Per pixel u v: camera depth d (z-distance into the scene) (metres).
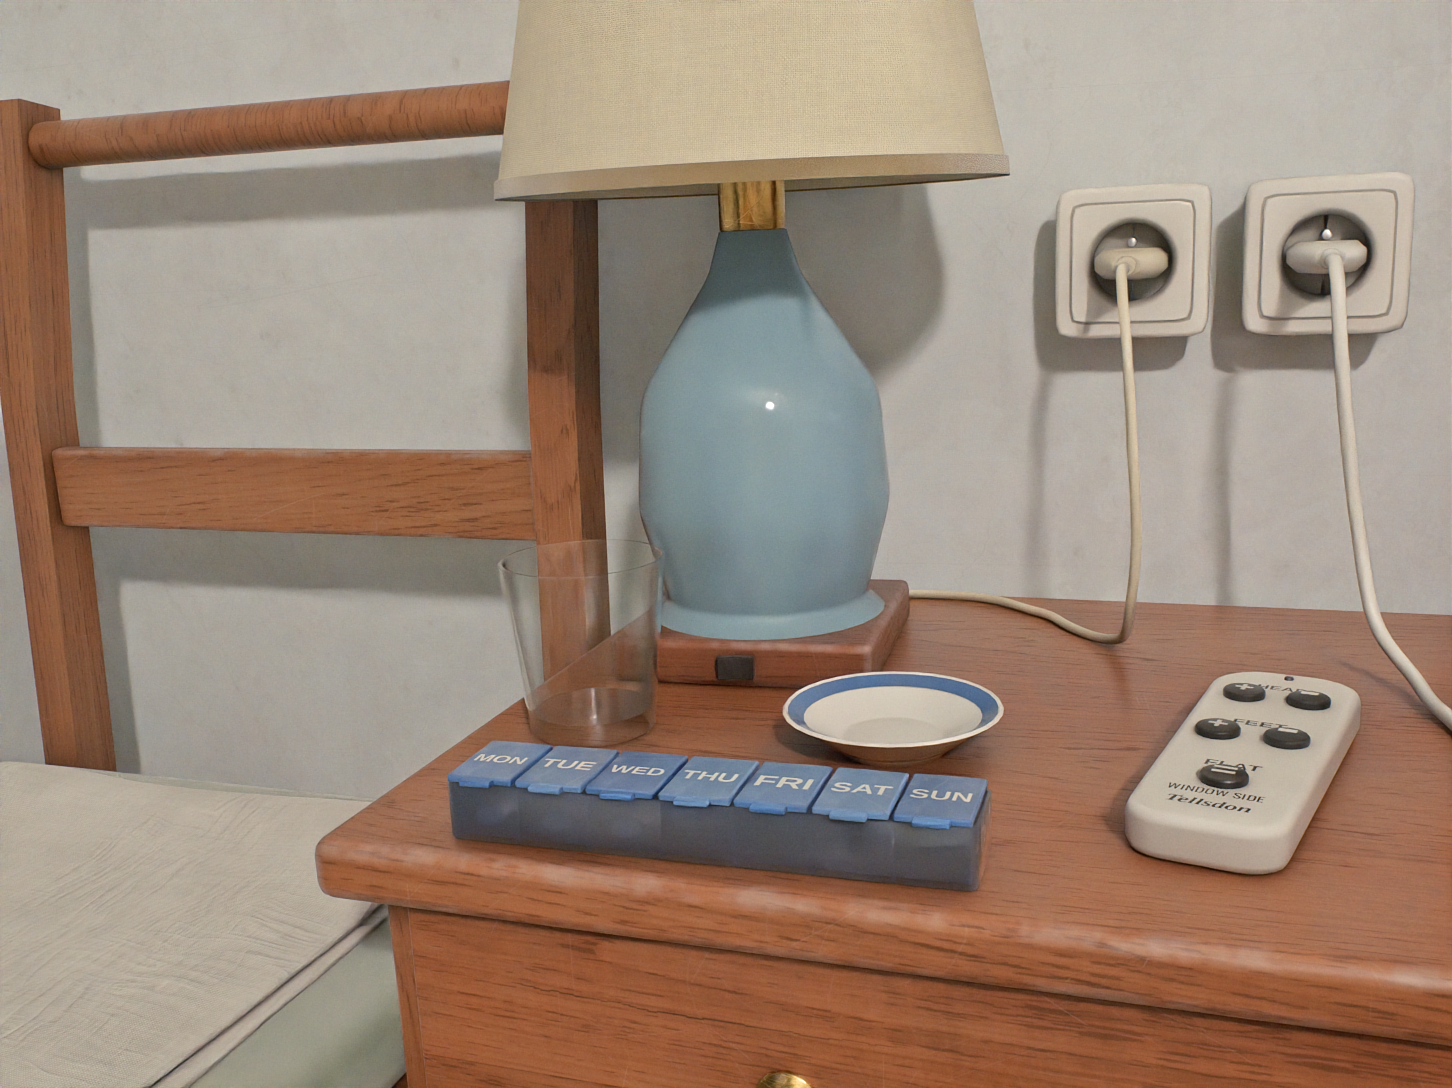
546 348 0.756
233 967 0.630
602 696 0.648
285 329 0.925
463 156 0.854
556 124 0.574
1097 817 0.494
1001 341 0.773
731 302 0.643
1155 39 0.713
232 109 0.816
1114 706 0.603
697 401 0.632
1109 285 0.726
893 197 0.775
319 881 0.510
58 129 0.856
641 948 0.484
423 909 0.511
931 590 0.785
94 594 0.928
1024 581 0.800
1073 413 0.769
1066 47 0.728
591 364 0.771
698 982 0.479
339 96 0.797
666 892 0.462
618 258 0.836
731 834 0.495
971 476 0.796
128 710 1.047
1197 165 0.720
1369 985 0.392
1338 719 0.529
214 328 0.943
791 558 0.639
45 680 0.916
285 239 0.909
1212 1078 0.426
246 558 0.978
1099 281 0.727
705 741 0.585
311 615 0.971
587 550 0.774
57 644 0.907
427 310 0.887
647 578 0.879
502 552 0.909
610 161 0.558
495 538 0.795
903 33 0.559
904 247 0.779
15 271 0.872
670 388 0.645
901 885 0.451
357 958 0.643
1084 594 0.790
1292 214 0.675
